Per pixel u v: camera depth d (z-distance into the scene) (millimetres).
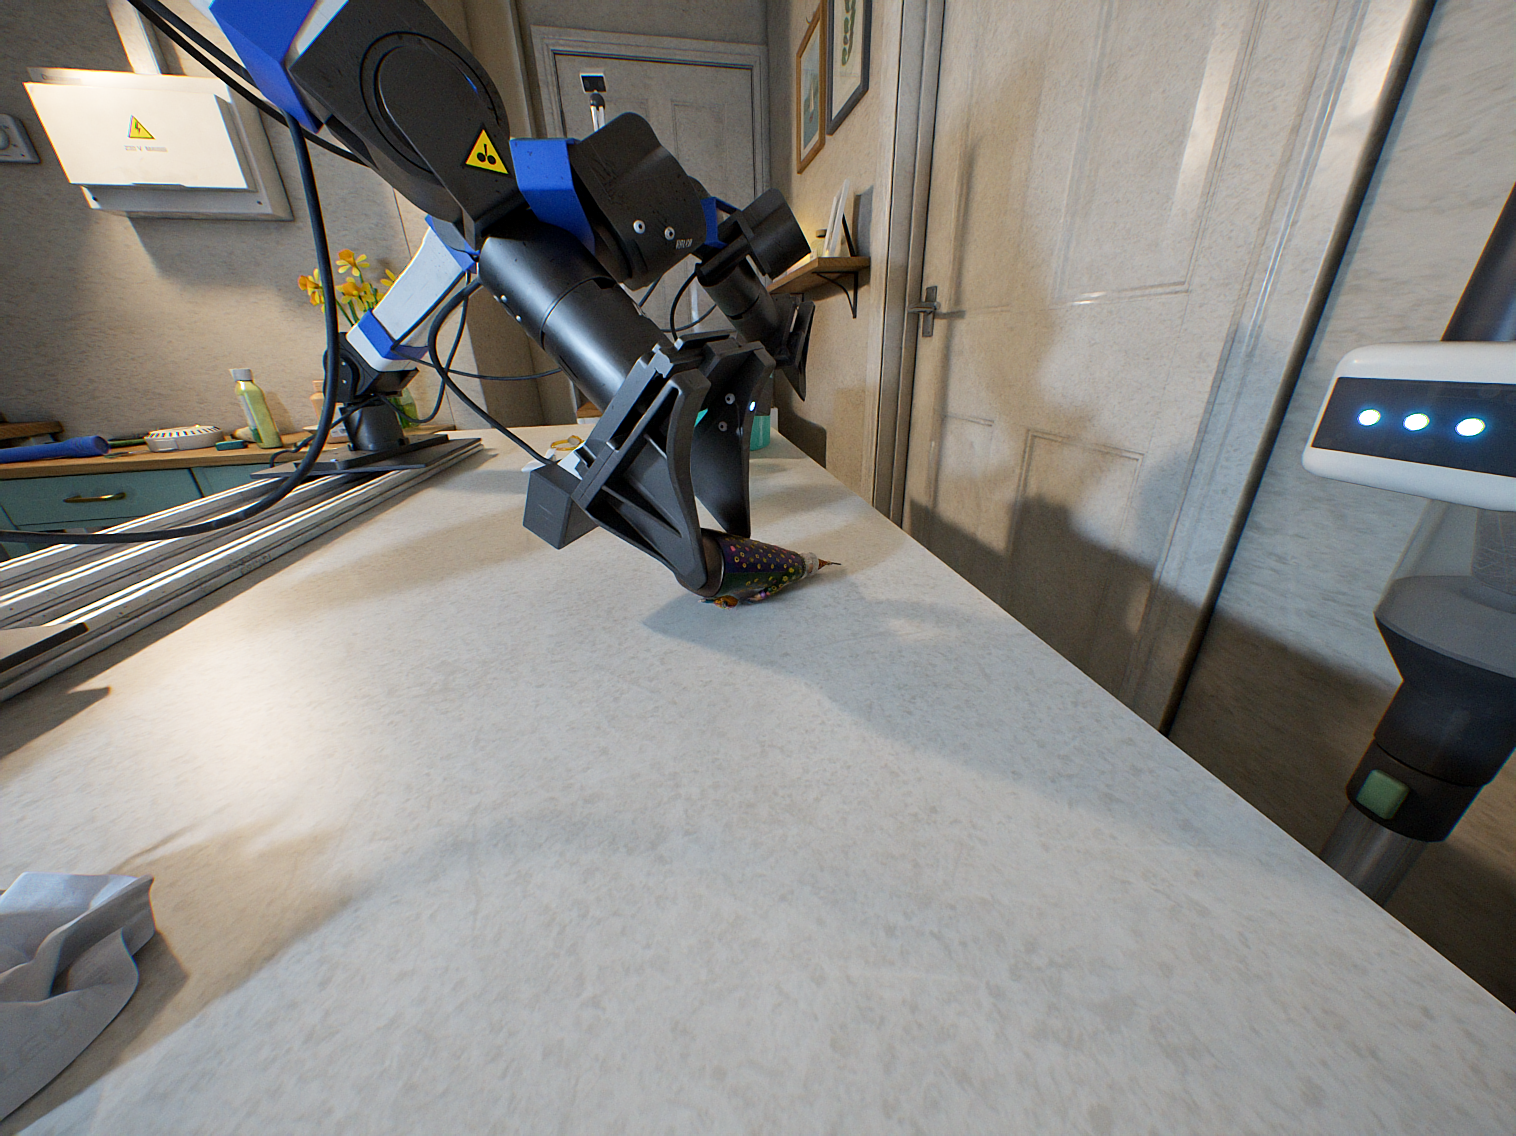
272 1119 104
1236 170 499
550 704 225
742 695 227
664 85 1873
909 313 1125
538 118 1829
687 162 1979
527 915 141
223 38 1064
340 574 366
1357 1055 109
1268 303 410
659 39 1809
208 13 183
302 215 1195
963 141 923
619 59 1826
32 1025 109
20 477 989
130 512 1060
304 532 432
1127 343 635
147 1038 117
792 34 1583
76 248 1133
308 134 276
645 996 122
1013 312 832
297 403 1330
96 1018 119
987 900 141
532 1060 112
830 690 228
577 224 250
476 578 353
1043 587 830
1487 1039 111
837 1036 114
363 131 192
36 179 1081
